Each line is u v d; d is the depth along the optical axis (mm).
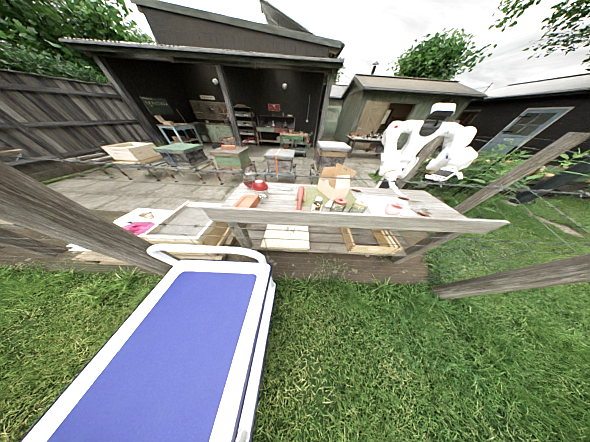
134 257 532
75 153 2669
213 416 337
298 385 715
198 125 5443
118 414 332
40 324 850
